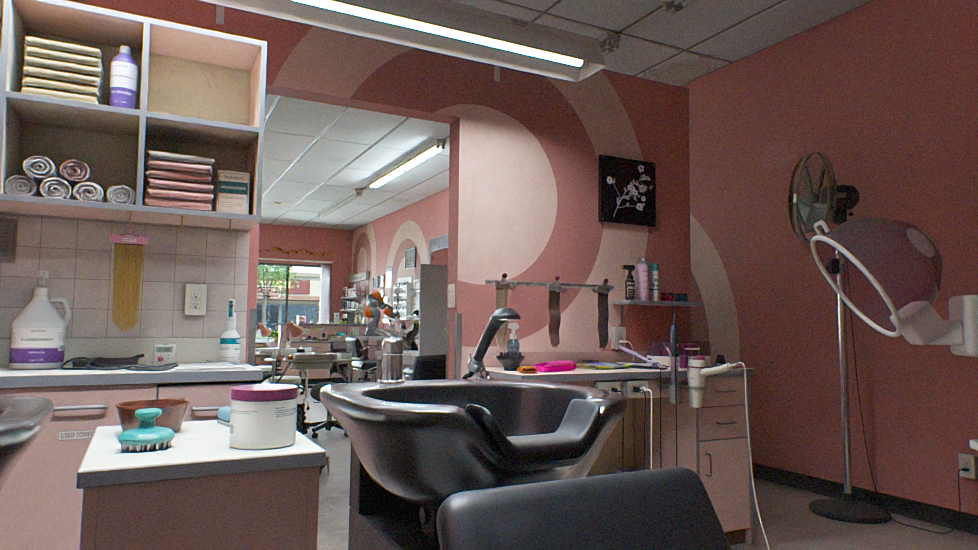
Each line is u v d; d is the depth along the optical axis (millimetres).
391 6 2533
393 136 7184
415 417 1059
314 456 1056
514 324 3198
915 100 3900
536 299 3354
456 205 3205
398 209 11747
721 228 5154
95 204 2228
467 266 3186
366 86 3005
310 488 1058
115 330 2489
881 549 3258
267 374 7767
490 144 3284
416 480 1115
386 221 12399
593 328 3506
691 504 1041
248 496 1015
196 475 976
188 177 2393
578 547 914
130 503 943
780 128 4715
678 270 3806
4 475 926
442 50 2845
